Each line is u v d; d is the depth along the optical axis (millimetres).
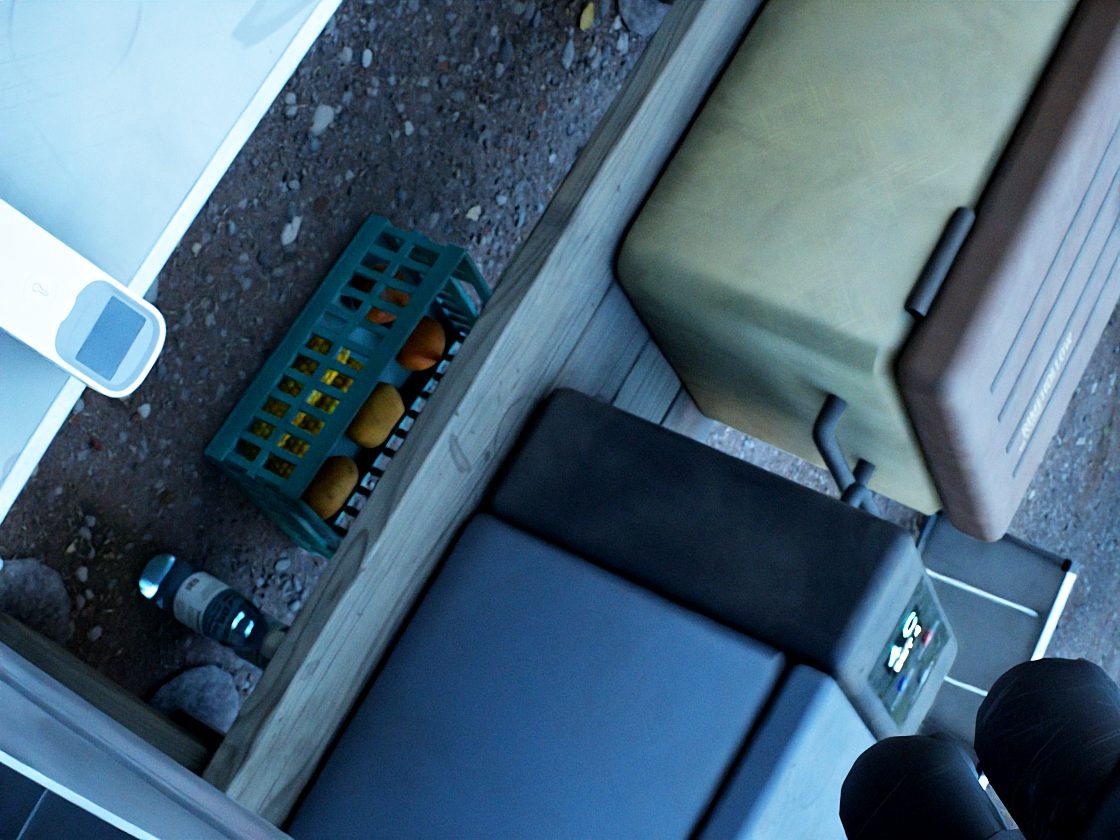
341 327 2093
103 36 608
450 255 1997
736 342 1751
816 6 1805
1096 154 1687
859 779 174
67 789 437
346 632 1618
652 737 1545
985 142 1657
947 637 1773
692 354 1873
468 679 1633
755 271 1689
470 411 1658
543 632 1627
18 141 593
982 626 4086
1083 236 1747
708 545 1607
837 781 1633
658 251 1742
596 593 1626
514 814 1558
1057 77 1661
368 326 1985
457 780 1592
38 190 610
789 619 1548
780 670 1544
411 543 1656
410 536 1650
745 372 1826
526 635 1632
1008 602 3906
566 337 1757
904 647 1649
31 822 592
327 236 2024
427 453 1631
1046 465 5290
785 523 1589
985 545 4172
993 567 4120
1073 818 147
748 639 1562
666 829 1503
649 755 1539
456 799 1584
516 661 1624
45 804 593
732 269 1700
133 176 647
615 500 1661
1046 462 5282
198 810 570
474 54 2126
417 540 1663
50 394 652
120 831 577
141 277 670
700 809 1508
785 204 1710
